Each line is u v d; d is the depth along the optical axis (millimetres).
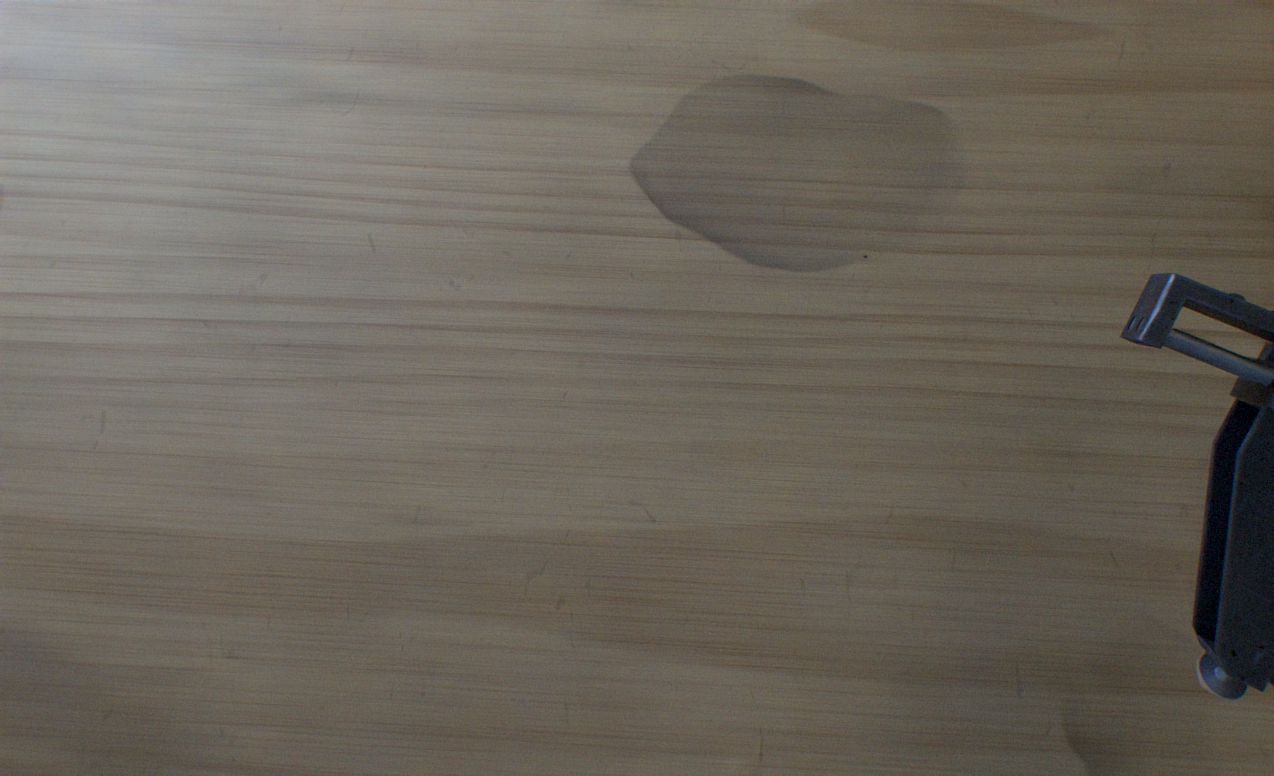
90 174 595
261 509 526
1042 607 500
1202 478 520
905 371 543
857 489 522
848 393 540
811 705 488
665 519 519
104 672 501
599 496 524
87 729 492
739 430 534
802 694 489
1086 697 486
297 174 592
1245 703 483
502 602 507
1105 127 590
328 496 528
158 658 502
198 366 554
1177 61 603
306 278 570
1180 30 611
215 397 547
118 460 537
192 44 624
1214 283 556
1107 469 523
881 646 496
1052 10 618
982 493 520
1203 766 474
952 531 514
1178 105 593
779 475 526
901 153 587
